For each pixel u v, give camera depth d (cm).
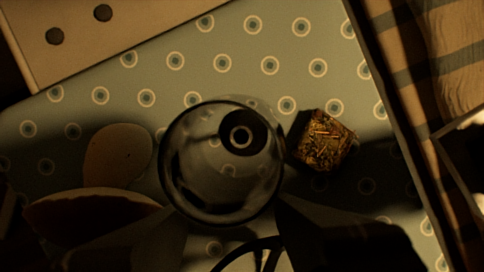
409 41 74.8
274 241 31.3
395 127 80.1
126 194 29.9
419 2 68.6
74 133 38.0
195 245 38.6
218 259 38.7
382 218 37.5
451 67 68.6
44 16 39.2
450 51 68.1
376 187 37.2
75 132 38.0
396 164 36.9
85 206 28.3
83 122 37.9
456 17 67.2
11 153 38.5
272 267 36.7
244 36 36.4
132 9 38.8
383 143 36.8
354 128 36.8
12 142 38.4
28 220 30.6
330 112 36.7
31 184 38.8
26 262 133.5
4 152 38.6
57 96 37.8
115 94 37.5
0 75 102.5
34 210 29.0
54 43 39.1
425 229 37.4
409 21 74.5
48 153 38.4
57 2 39.0
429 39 69.0
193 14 38.5
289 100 36.8
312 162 35.5
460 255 81.2
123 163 33.0
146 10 38.7
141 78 37.2
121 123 34.3
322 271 12.7
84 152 38.2
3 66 97.4
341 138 35.2
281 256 38.3
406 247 12.6
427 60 75.1
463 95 68.5
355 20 78.5
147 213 30.8
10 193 128.1
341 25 35.9
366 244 12.5
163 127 37.6
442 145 34.8
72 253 12.4
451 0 66.8
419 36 74.7
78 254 12.3
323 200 37.6
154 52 36.9
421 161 80.7
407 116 77.8
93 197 28.3
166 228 15.9
